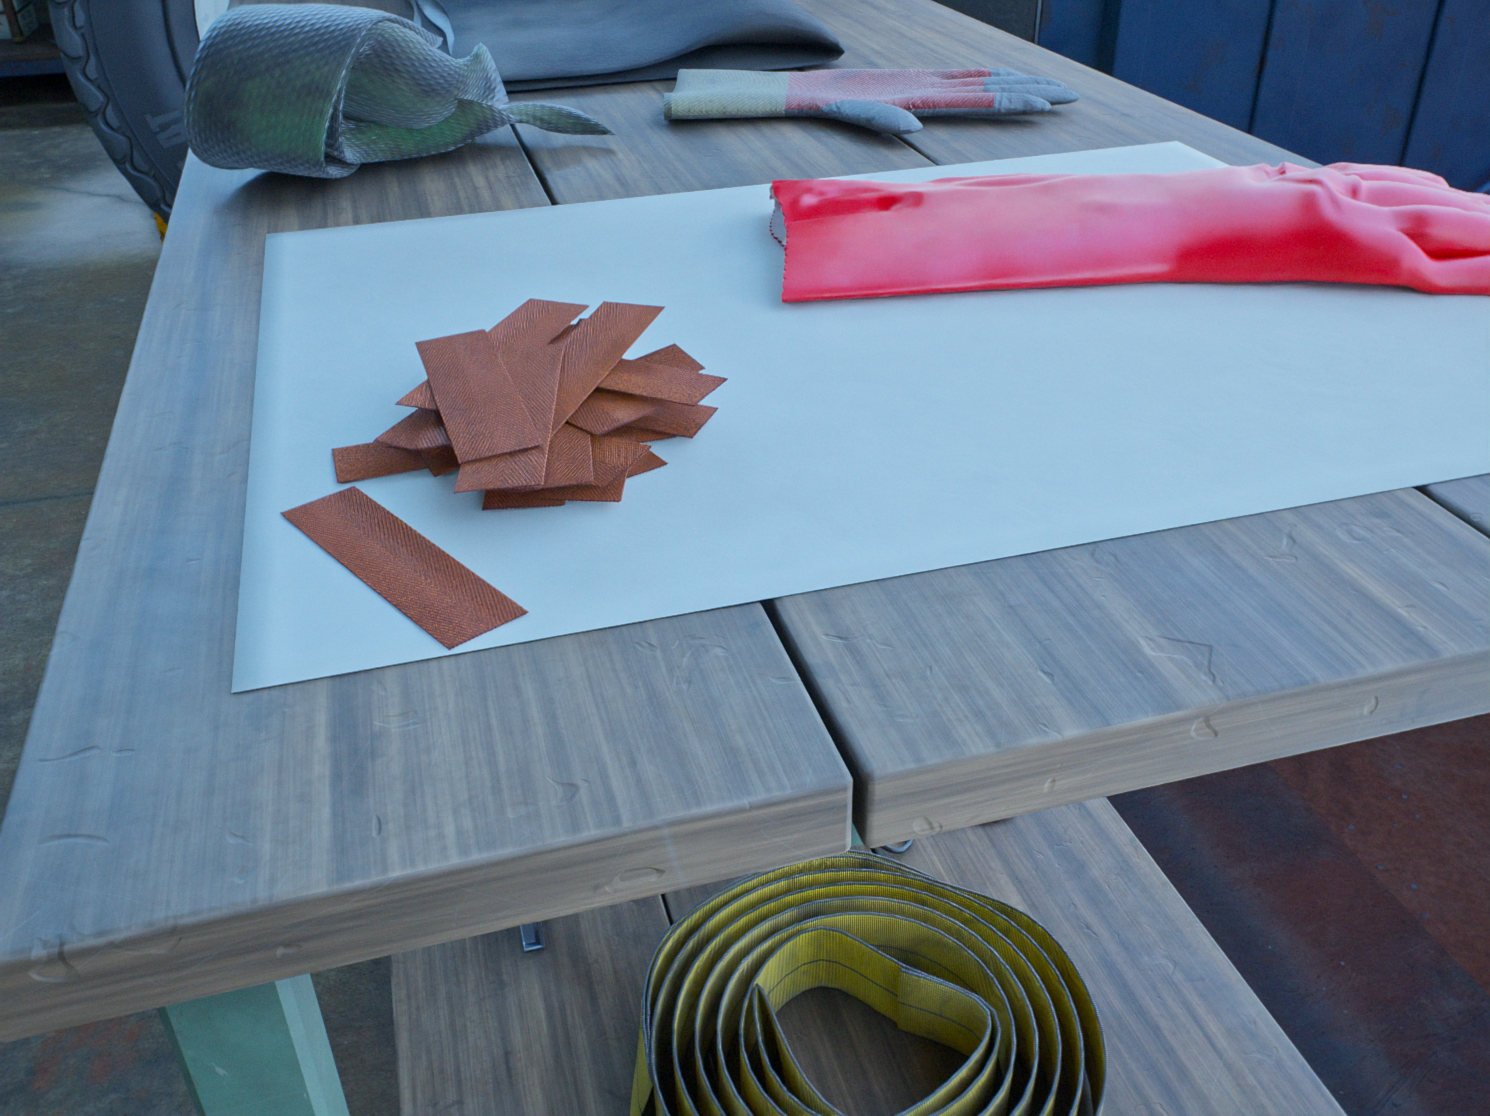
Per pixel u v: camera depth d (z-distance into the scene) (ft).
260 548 1.306
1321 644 1.141
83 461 7.173
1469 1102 3.725
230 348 1.739
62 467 7.118
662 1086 2.673
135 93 4.848
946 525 1.319
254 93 2.168
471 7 3.537
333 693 1.109
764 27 3.011
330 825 0.975
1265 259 1.824
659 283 1.909
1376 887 4.405
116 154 4.946
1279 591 1.211
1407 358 1.638
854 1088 2.662
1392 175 1.973
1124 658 1.129
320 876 0.932
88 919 0.903
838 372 1.636
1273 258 1.823
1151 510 1.336
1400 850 4.573
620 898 1.004
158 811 0.992
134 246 10.185
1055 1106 2.620
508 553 1.289
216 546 1.315
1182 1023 2.781
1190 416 1.514
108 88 4.822
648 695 1.099
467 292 1.893
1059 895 3.087
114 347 8.506
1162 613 1.185
